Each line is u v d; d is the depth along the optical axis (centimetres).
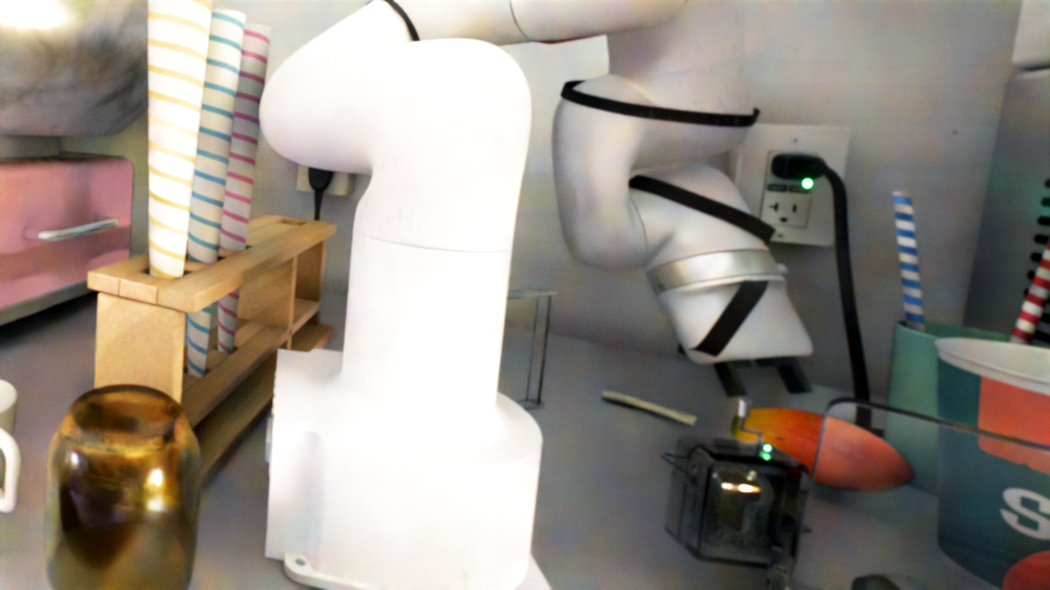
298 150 36.8
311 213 85.6
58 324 62.7
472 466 26.6
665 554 31.8
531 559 30.2
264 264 42.9
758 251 43.1
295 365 36.8
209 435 39.5
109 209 70.6
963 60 53.0
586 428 45.5
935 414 38.3
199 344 42.6
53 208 61.5
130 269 38.1
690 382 55.5
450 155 27.4
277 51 87.1
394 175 29.2
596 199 46.2
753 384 55.8
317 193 78.7
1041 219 40.8
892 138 55.5
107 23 50.6
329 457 27.9
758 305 42.3
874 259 56.5
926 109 54.3
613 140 44.2
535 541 32.3
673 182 46.6
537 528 33.4
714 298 43.5
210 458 36.8
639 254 46.9
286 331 53.0
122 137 102.9
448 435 28.5
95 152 106.3
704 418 48.2
